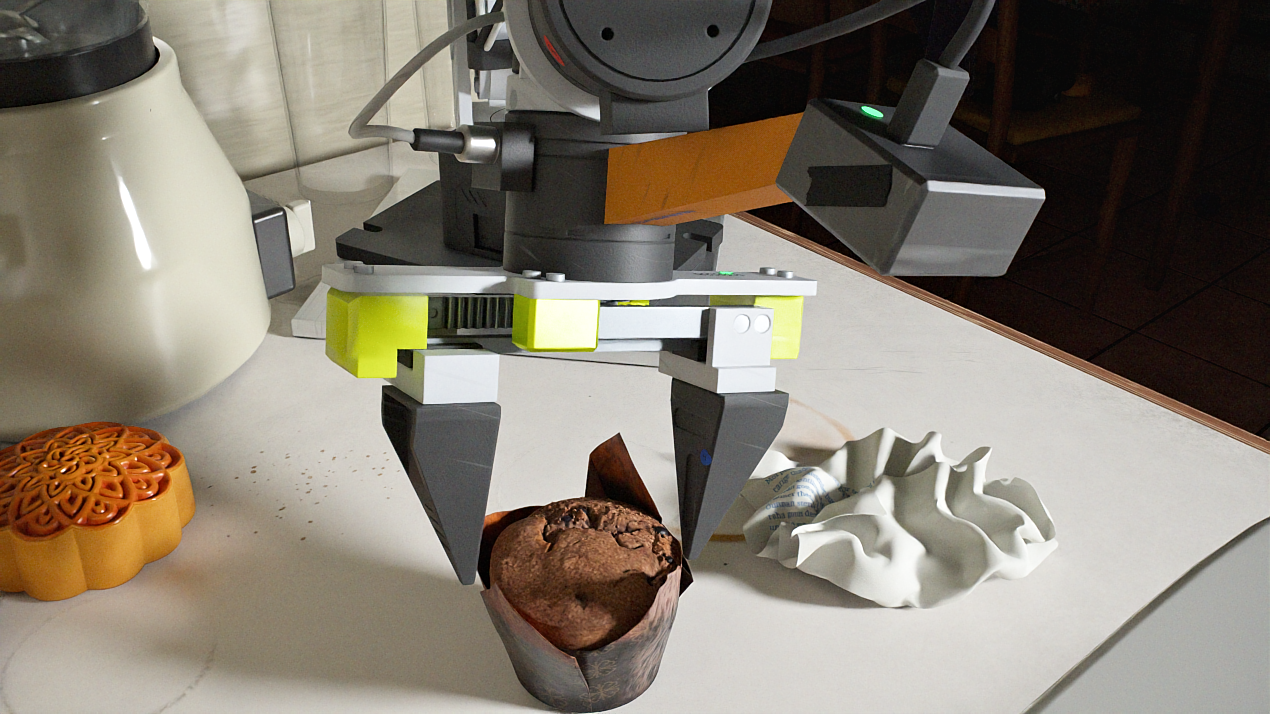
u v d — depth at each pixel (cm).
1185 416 56.9
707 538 41.2
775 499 47.7
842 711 40.6
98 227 48.9
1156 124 363.9
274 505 49.4
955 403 57.2
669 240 37.6
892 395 57.7
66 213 48.2
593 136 35.3
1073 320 256.4
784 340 42.0
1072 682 15.3
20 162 47.3
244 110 83.0
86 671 41.4
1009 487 48.3
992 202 26.3
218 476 51.0
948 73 25.8
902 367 60.0
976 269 27.5
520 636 37.1
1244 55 394.0
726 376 39.3
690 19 28.9
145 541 45.3
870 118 27.5
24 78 46.9
